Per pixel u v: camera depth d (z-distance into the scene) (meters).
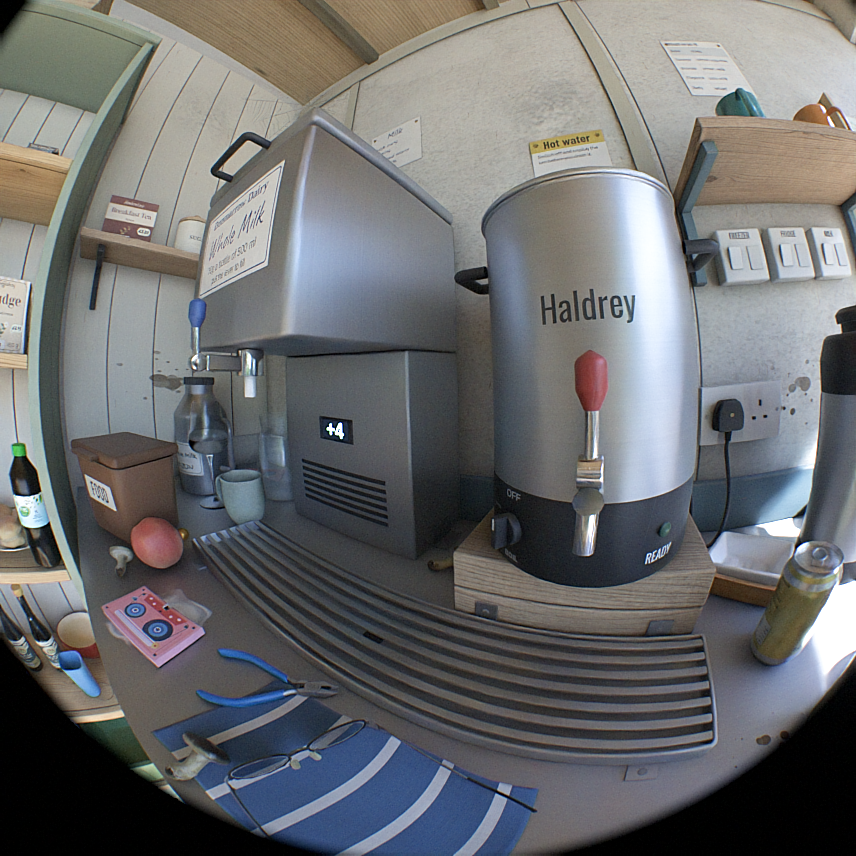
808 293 0.272
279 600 0.240
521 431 0.243
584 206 0.215
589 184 0.214
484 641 0.202
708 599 0.182
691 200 0.341
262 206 0.295
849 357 0.132
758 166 0.237
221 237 0.351
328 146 0.293
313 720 0.101
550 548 0.207
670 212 0.222
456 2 0.606
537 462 0.226
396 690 0.140
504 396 0.269
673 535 0.183
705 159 0.246
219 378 0.743
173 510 0.358
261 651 0.169
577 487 0.162
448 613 0.253
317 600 0.254
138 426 0.513
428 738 0.098
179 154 0.599
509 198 0.259
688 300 0.213
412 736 0.100
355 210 0.333
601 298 0.206
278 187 0.282
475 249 0.579
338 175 0.309
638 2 0.392
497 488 0.279
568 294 0.218
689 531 0.221
